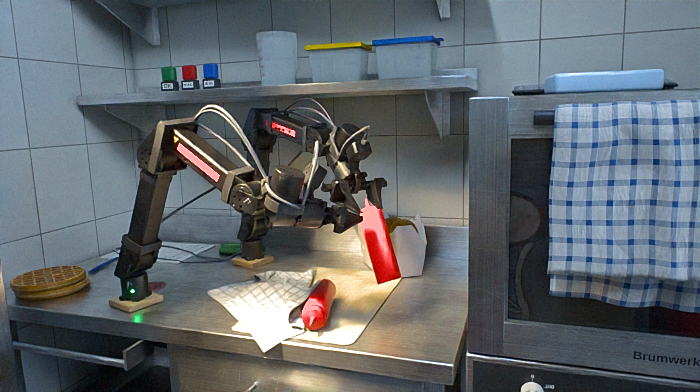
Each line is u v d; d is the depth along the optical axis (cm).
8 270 137.8
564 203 71.6
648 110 66.8
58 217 152.2
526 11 134.7
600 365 80.1
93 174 164.2
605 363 79.8
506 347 84.7
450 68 143.6
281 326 104.9
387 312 111.6
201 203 179.5
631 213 69.2
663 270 68.1
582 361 80.9
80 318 116.0
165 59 175.0
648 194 68.2
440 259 150.2
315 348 96.3
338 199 115.7
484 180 81.6
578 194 70.8
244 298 121.6
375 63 150.6
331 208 101.3
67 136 154.6
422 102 147.7
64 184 153.9
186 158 104.6
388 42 127.3
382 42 127.8
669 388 77.0
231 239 175.5
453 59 142.9
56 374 152.8
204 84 147.7
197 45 169.9
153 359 169.1
